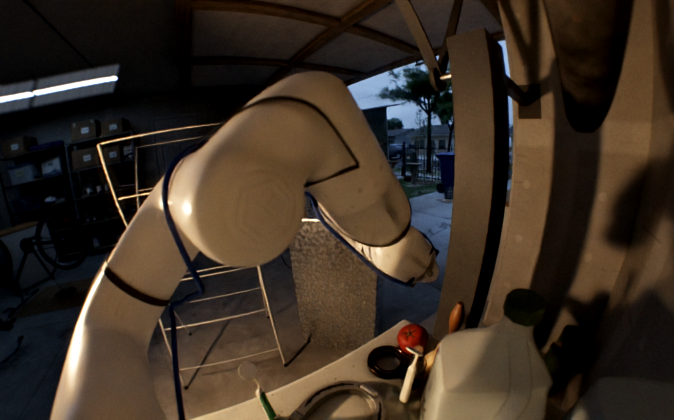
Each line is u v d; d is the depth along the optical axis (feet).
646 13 0.910
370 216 0.674
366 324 3.731
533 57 2.397
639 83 1.240
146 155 10.343
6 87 3.248
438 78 1.896
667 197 0.917
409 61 6.354
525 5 2.133
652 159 1.233
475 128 1.560
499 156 1.552
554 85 2.270
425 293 5.575
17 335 2.641
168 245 0.606
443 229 9.915
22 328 2.900
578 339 1.883
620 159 1.679
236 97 12.528
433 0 3.113
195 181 0.333
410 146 34.808
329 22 4.036
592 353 1.691
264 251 0.403
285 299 5.823
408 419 0.867
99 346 0.356
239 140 0.370
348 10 3.719
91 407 0.211
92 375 0.272
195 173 0.340
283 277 6.950
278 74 7.263
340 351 4.015
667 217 0.887
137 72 6.751
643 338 0.806
